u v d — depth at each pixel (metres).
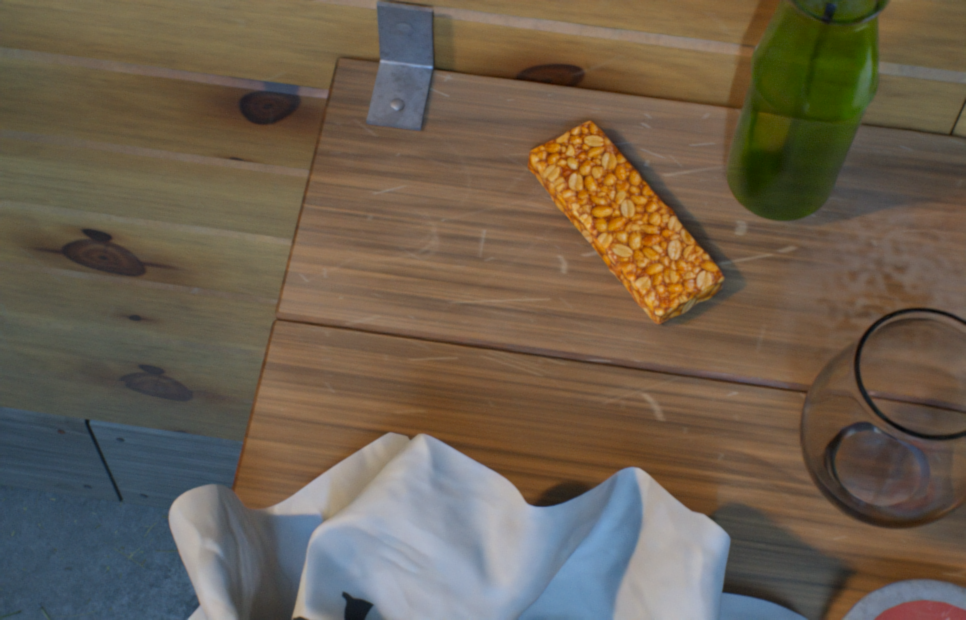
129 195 1.093
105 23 0.935
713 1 0.843
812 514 0.789
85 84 0.990
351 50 0.923
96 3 0.921
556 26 0.882
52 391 1.384
